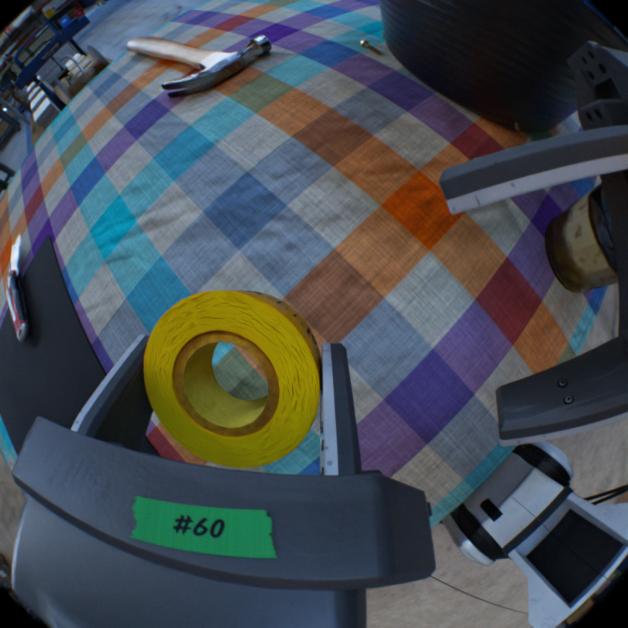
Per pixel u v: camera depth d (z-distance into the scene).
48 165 0.288
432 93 0.237
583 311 0.196
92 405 0.072
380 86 0.243
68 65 1.029
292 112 0.246
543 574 0.127
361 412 0.208
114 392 0.080
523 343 0.201
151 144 0.259
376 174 0.230
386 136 0.234
